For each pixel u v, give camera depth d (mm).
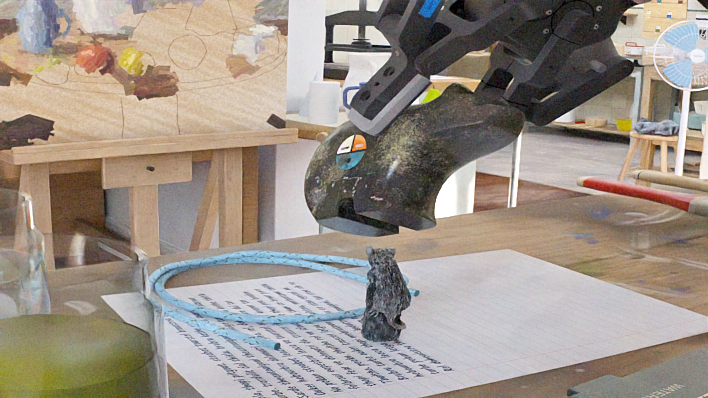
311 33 2552
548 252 684
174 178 1955
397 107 389
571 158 6435
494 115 362
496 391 420
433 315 530
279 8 1992
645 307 548
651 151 5273
